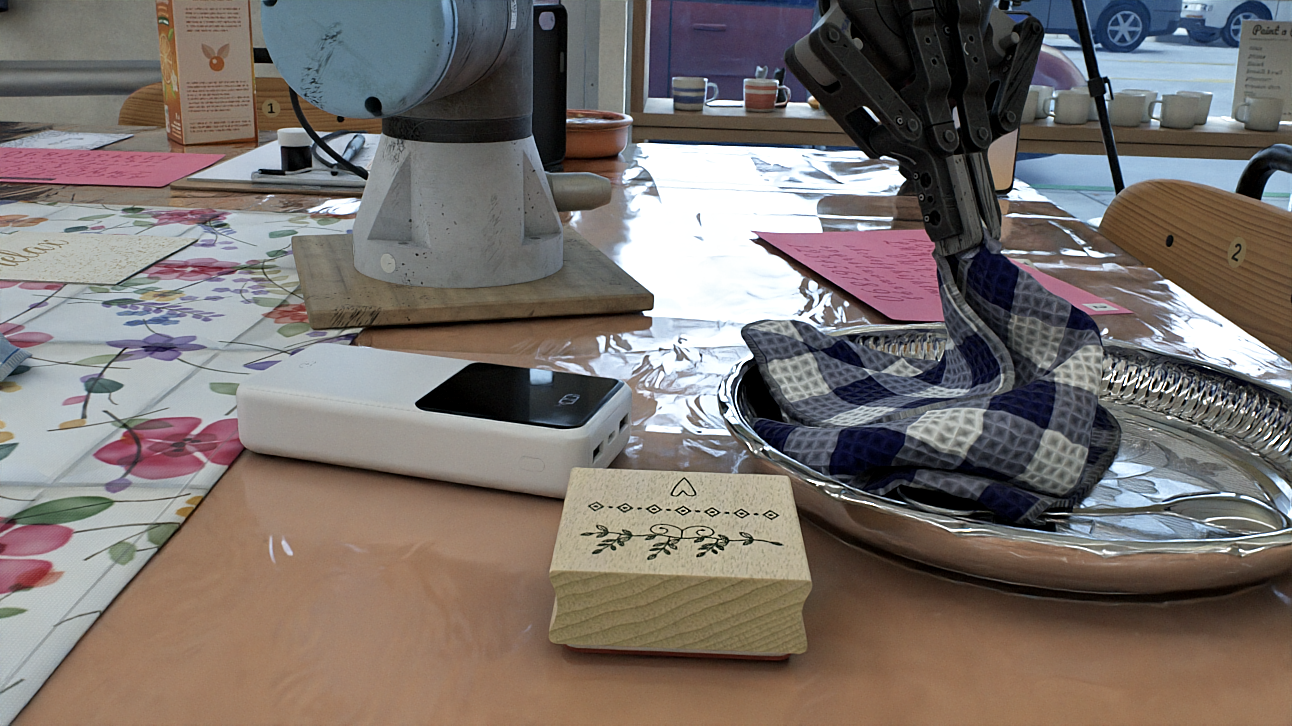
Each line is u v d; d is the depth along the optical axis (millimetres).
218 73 1283
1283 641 394
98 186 1061
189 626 383
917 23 505
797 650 366
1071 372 483
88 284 753
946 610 407
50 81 1801
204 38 1266
